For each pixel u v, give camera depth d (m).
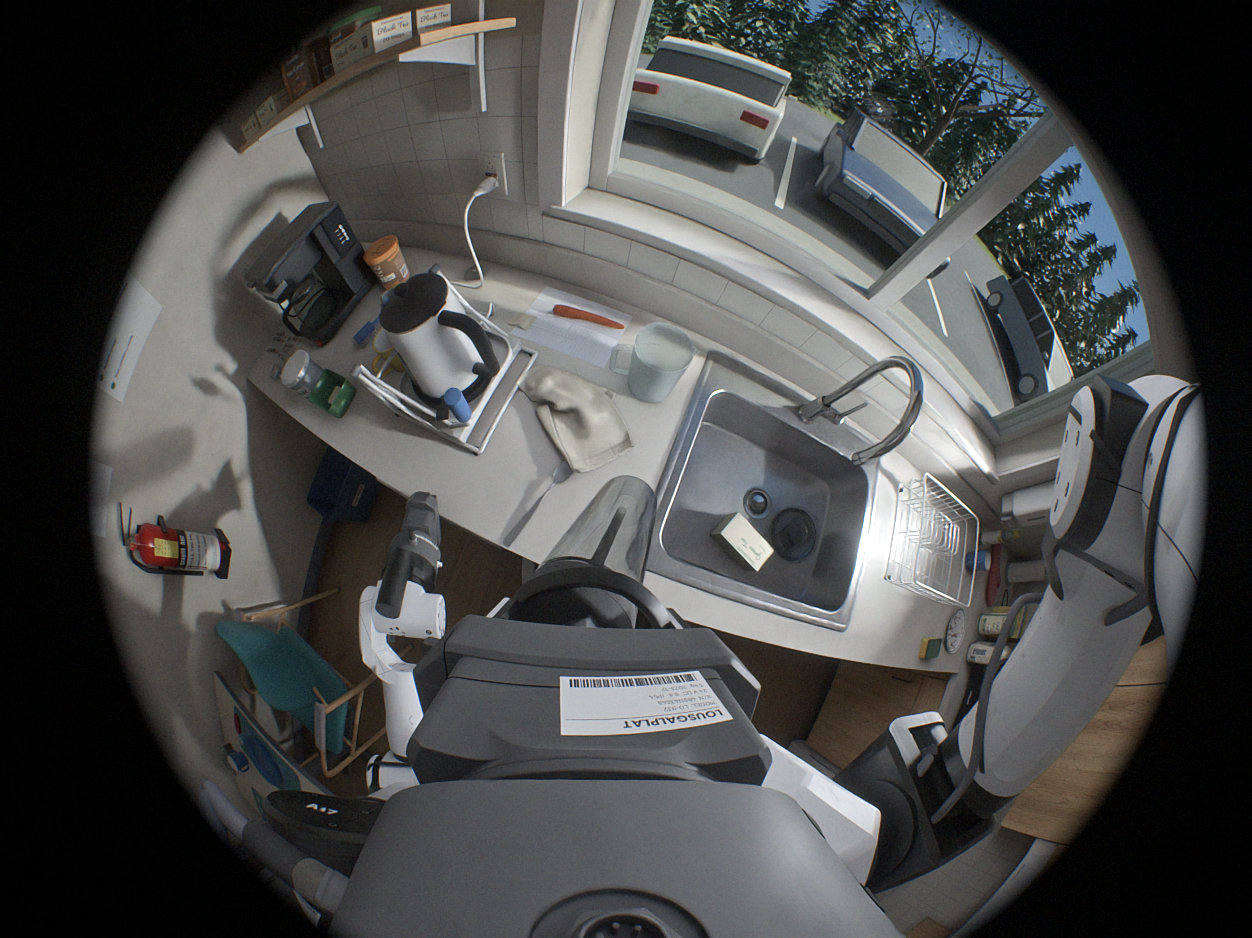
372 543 1.192
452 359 0.440
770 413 0.721
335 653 0.994
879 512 0.731
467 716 0.052
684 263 0.563
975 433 0.615
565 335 0.667
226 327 0.284
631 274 0.621
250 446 0.541
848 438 0.755
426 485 0.543
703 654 0.092
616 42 0.178
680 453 0.652
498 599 1.278
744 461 0.847
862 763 0.153
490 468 0.577
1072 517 0.050
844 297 0.565
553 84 0.225
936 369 0.580
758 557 0.725
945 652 0.695
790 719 1.376
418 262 0.643
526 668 0.077
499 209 0.518
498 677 0.070
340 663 0.988
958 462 0.685
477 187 0.421
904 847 0.058
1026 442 0.509
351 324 0.568
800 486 0.866
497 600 1.276
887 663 0.644
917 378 0.374
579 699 0.067
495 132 0.320
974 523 0.844
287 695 0.367
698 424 0.675
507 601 0.151
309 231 0.288
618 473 0.622
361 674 1.011
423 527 0.425
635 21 0.131
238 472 0.497
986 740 0.069
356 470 1.020
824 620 0.633
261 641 0.419
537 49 0.154
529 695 0.066
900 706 0.887
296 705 0.379
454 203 0.503
